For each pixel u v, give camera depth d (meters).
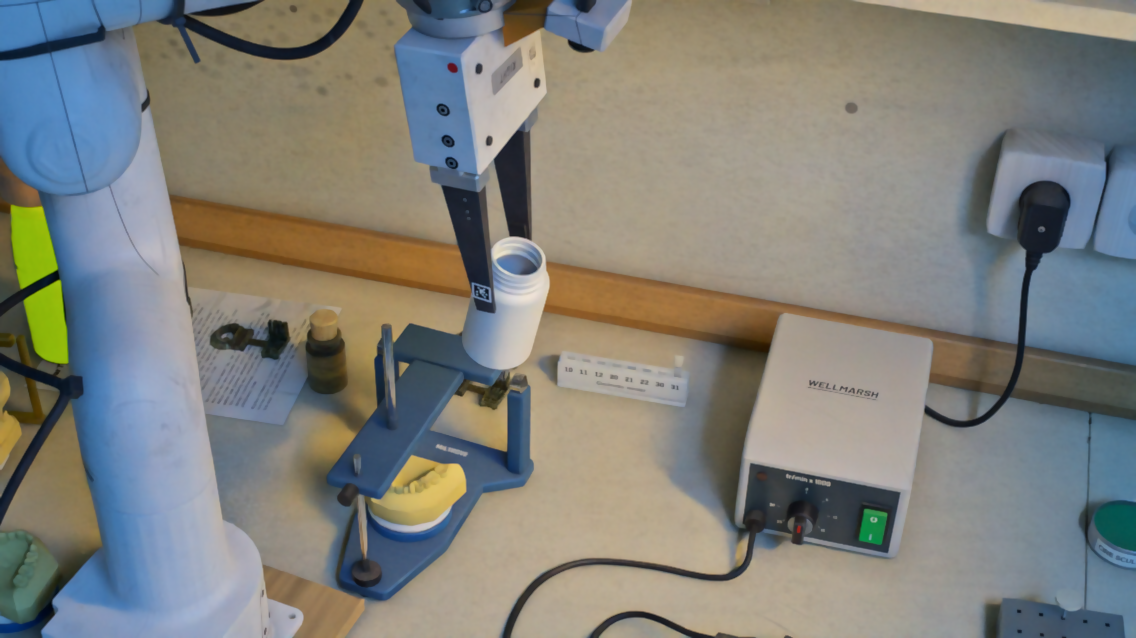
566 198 1.423
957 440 1.360
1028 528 1.278
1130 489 1.316
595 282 1.451
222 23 1.409
